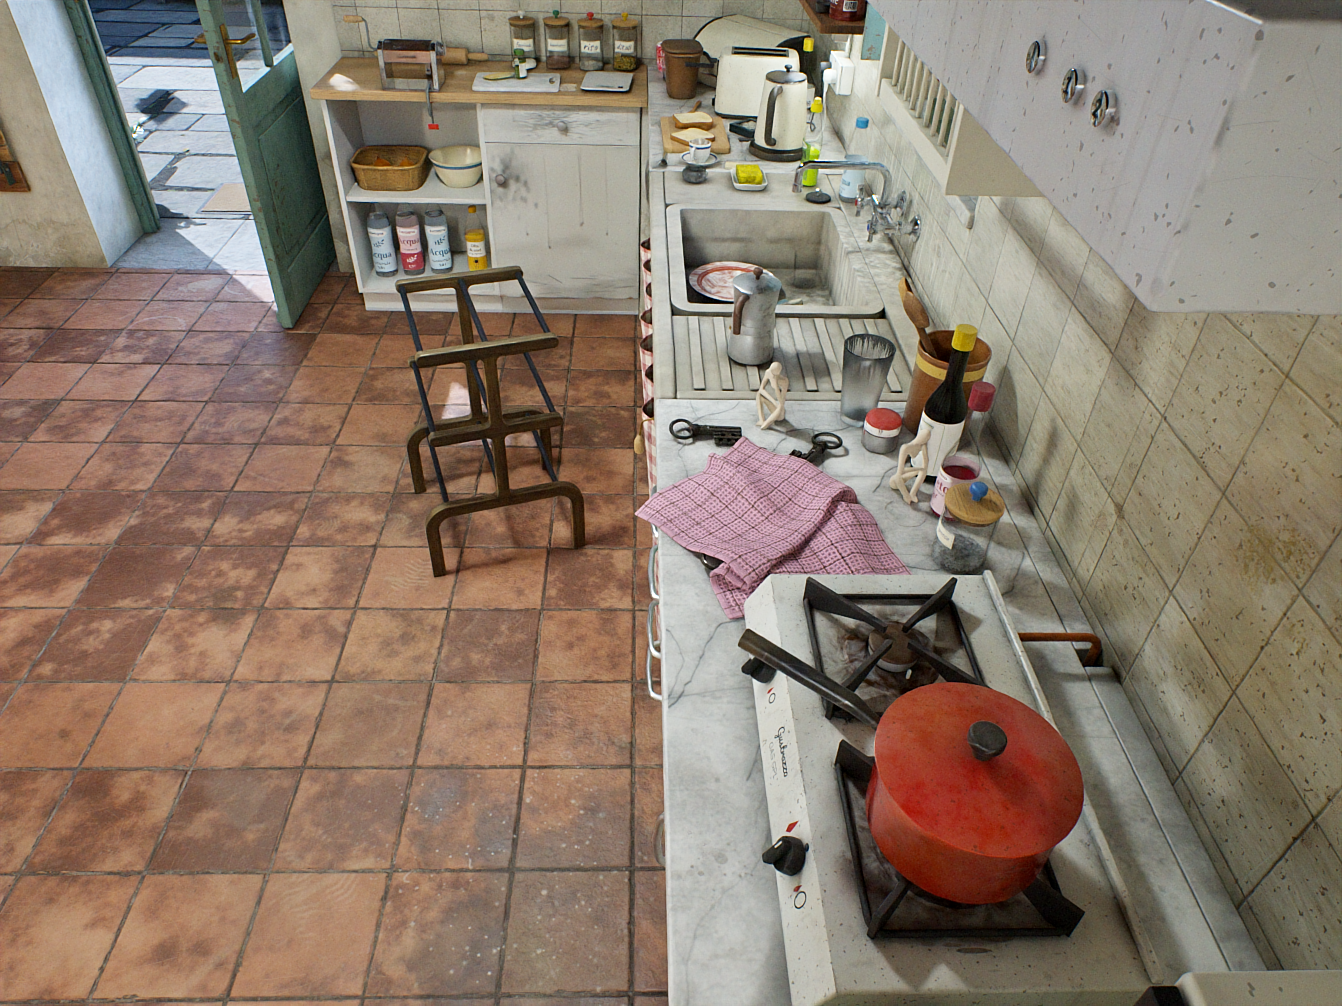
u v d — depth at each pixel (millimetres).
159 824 1957
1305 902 869
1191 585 1051
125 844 1920
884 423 1548
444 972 1740
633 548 2689
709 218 2429
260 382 3310
